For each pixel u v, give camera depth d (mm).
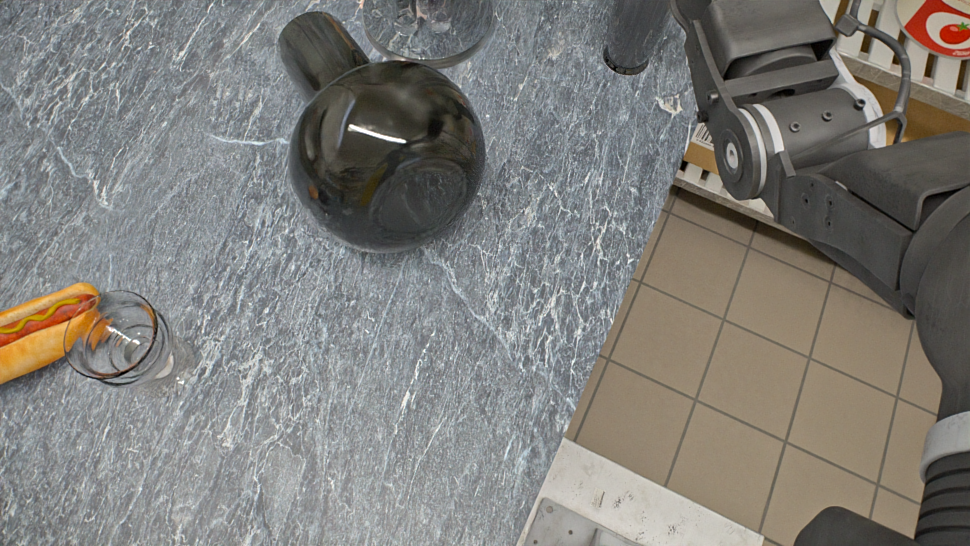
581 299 664
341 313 650
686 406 1377
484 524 575
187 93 753
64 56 770
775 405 1383
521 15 816
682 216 1562
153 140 726
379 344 638
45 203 690
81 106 742
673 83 780
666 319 1455
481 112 754
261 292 656
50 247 669
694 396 1386
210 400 611
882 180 287
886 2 1028
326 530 569
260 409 609
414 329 646
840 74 406
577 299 664
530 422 612
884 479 1326
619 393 1384
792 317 1466
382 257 676
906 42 1004
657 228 1547
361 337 641
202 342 634
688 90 776
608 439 1344
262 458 591
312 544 564
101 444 591
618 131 749
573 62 788
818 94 396
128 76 761
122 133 728
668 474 1319
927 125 1178
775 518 1290
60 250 668
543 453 601
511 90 768
